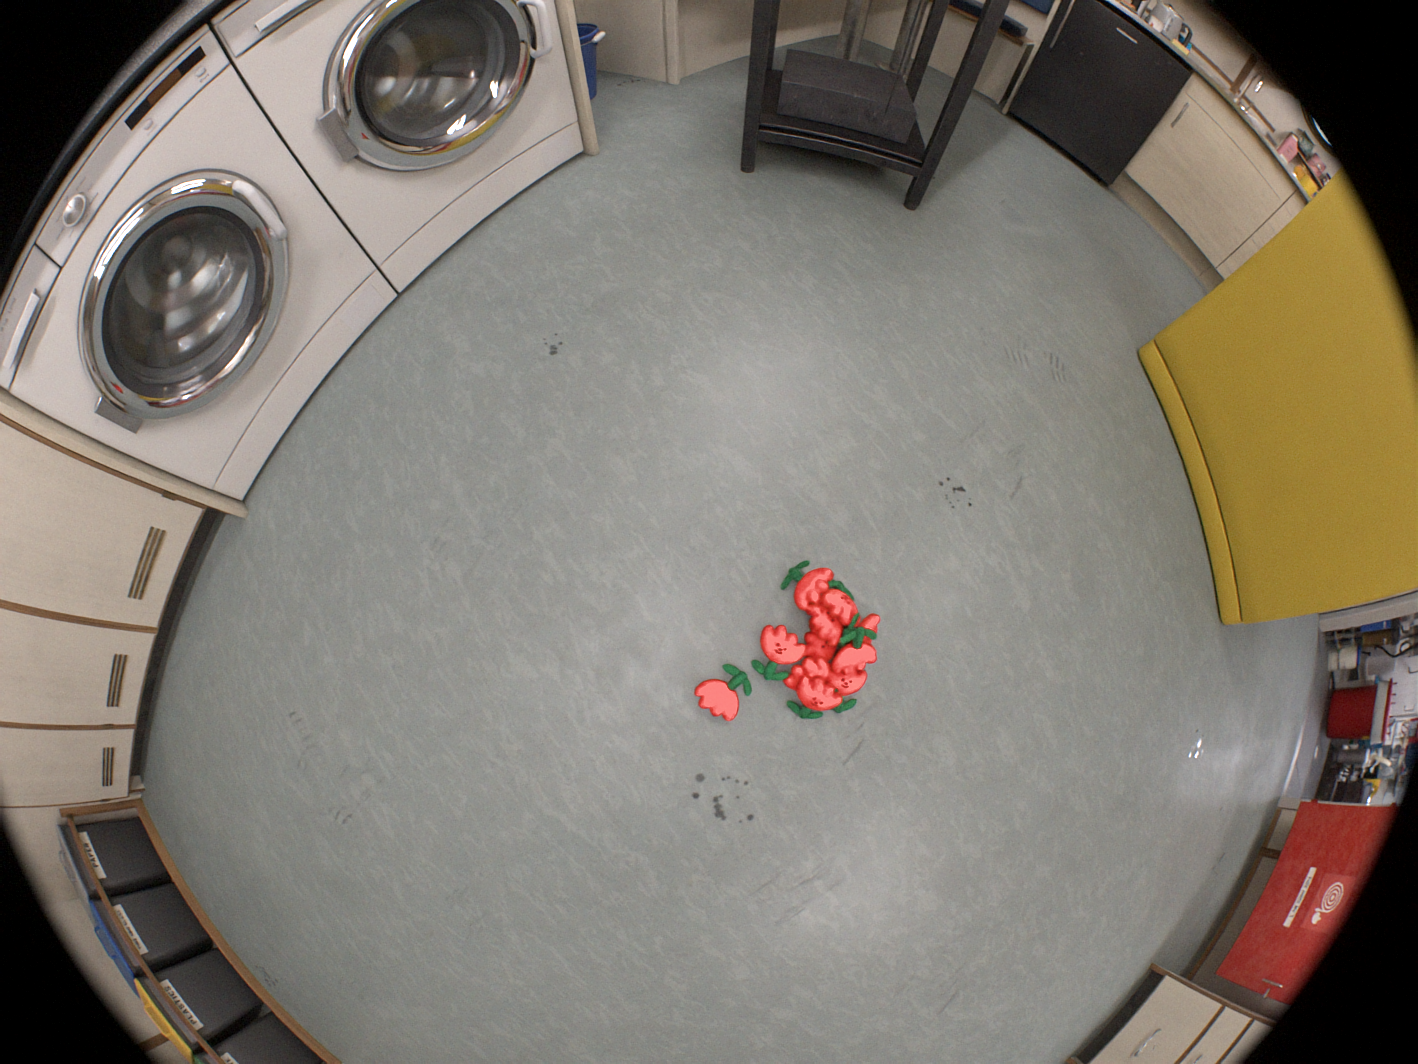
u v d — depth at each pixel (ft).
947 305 2.641
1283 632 2.138
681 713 2.167
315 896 1.841
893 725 2.148
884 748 2.125
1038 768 2.071
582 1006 1.792
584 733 2.144
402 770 2.077
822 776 2.103
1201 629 2.197
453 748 2.113
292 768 2.034
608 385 2.490
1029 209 2.968
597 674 2.200
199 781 1.930
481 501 2.364
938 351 2.561
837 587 2.225
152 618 1.790
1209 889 1.623
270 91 0.692
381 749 2.095
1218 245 2.269
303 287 1.871
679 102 3.153
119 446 1.088
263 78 0.583
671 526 2.339
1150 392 2.588
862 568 2.300
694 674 2.203
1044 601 2.262
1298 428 1.091
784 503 2.362
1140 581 2.279
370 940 1.805
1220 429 1.933
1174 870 1.776
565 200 2.823
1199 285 3.066
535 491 2.374
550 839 2.030
